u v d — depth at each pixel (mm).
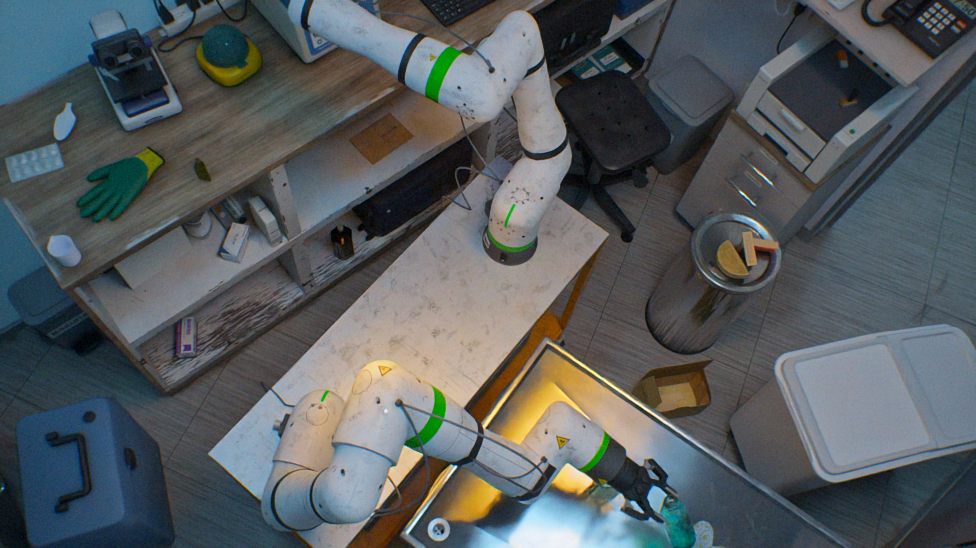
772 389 2565
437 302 2224
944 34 2250
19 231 2659
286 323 3122
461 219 2337
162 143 2204
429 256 2280
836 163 2567
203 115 2252
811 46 2596
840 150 2476
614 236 3398
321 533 1952
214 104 2269
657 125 2936
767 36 2977
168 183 2155
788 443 2536
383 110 2861
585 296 3272
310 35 2265
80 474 2317
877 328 3320
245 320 2946
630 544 2023
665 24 3335
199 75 2306
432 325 2195
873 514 3001
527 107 2016
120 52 1964
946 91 2537
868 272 3425
